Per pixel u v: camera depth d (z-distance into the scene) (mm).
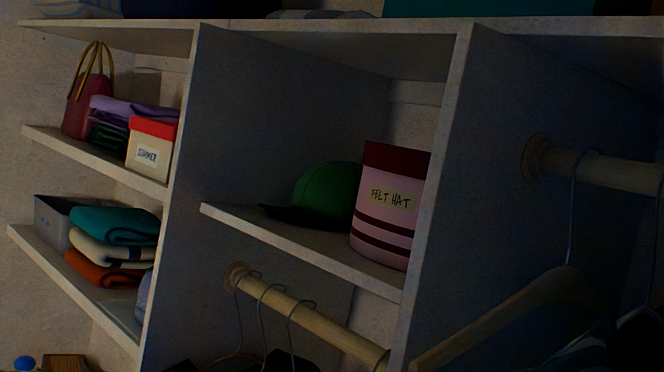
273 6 1384
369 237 840
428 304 631
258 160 1110
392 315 1241
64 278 1655
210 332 1116
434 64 950
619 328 573
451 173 615
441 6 757
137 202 2158
